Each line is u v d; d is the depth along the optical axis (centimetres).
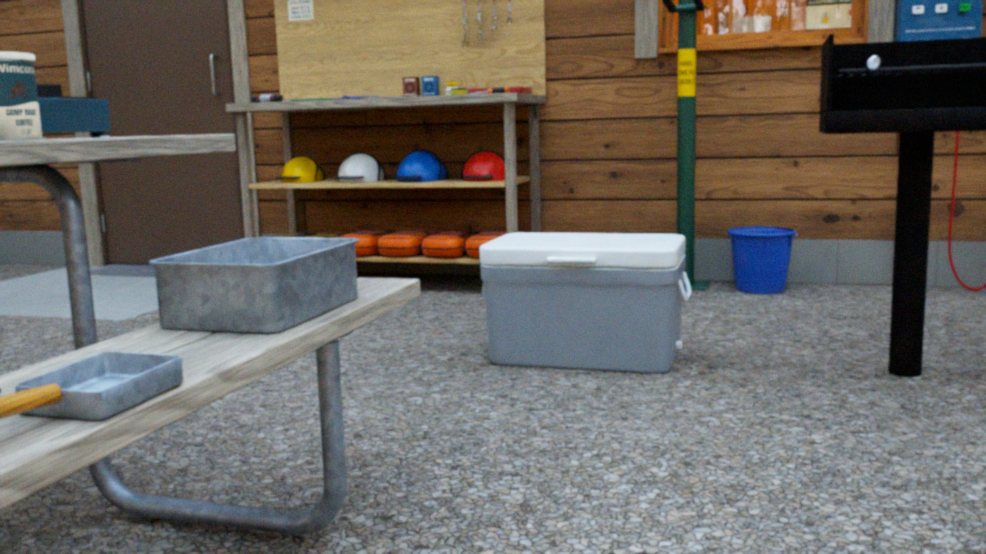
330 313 150.6
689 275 399.9
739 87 396.5
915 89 261.9
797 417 223.7
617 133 415.8
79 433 93.3
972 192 376.2
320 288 148.5
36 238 526.1
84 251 167.9
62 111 172.3
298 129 463.8
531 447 208.0
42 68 504.6
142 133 492.6
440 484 188.0
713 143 403.8
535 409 235.6
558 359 273.0
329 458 157.4
